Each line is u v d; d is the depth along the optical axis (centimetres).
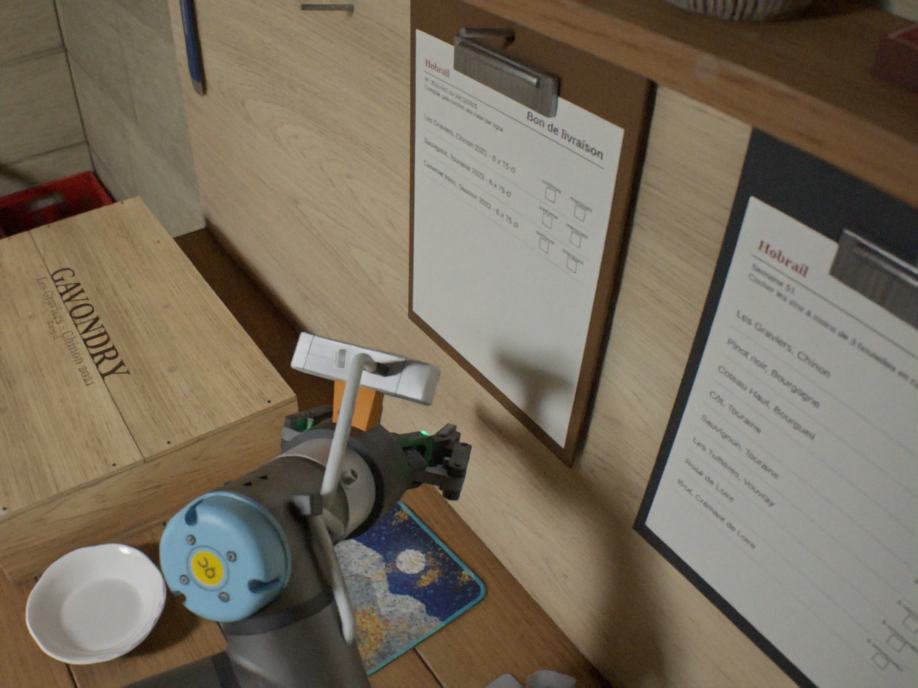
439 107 61.5
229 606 37.5
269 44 88.1
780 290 39.6
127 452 83.2
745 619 49.8
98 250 114.0
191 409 87.9
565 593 73.1
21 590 82.6
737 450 46.0
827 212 35.7
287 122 91.4
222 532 37.3
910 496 35.8
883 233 33.3
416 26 60.3
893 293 33.0
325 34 75.9
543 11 34.1
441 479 54.4
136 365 94.0
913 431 34.8
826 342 38.0
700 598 55.5
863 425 37.4
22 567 82.2
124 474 82.4
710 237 44.2
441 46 58.4
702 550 51.6
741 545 48.1
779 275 39.3
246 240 120.5
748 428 44.7
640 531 57.3
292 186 97.0
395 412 93.8
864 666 41.2
